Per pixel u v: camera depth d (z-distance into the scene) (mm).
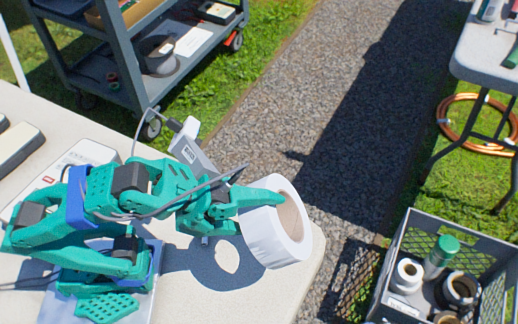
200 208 412
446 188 1621
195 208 420
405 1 2503
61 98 1983
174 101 1932
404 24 2353
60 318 567
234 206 418
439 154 1459
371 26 2341
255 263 635
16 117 845
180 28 1982
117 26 1317
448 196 1587
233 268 630
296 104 1941
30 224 417
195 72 2079
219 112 1909
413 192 1612
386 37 2271
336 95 1978
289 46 2232
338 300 1341
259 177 1671
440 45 2222
